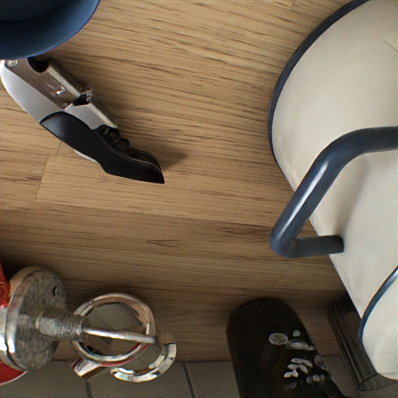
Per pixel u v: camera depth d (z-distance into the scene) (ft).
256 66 0.874
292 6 0.790
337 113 0.728
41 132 0.892
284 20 0.810
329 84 0.755
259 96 0.926
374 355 0.650
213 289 1.401
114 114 0.895
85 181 1.004
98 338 1.324
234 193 1.116
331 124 0.738
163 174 1.032
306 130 0.802
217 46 0.828
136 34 0.782
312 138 0.785
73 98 0.799
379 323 0.606
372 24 0.726
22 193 0.994
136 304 1.226
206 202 1.121
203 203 1.122
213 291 1.409
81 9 0.640
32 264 1.170
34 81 0.759
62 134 0.849
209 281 1.366
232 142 1.001
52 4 0.700
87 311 1.235
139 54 0.812
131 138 0.945
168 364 1.336
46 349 1.133
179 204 1.109
